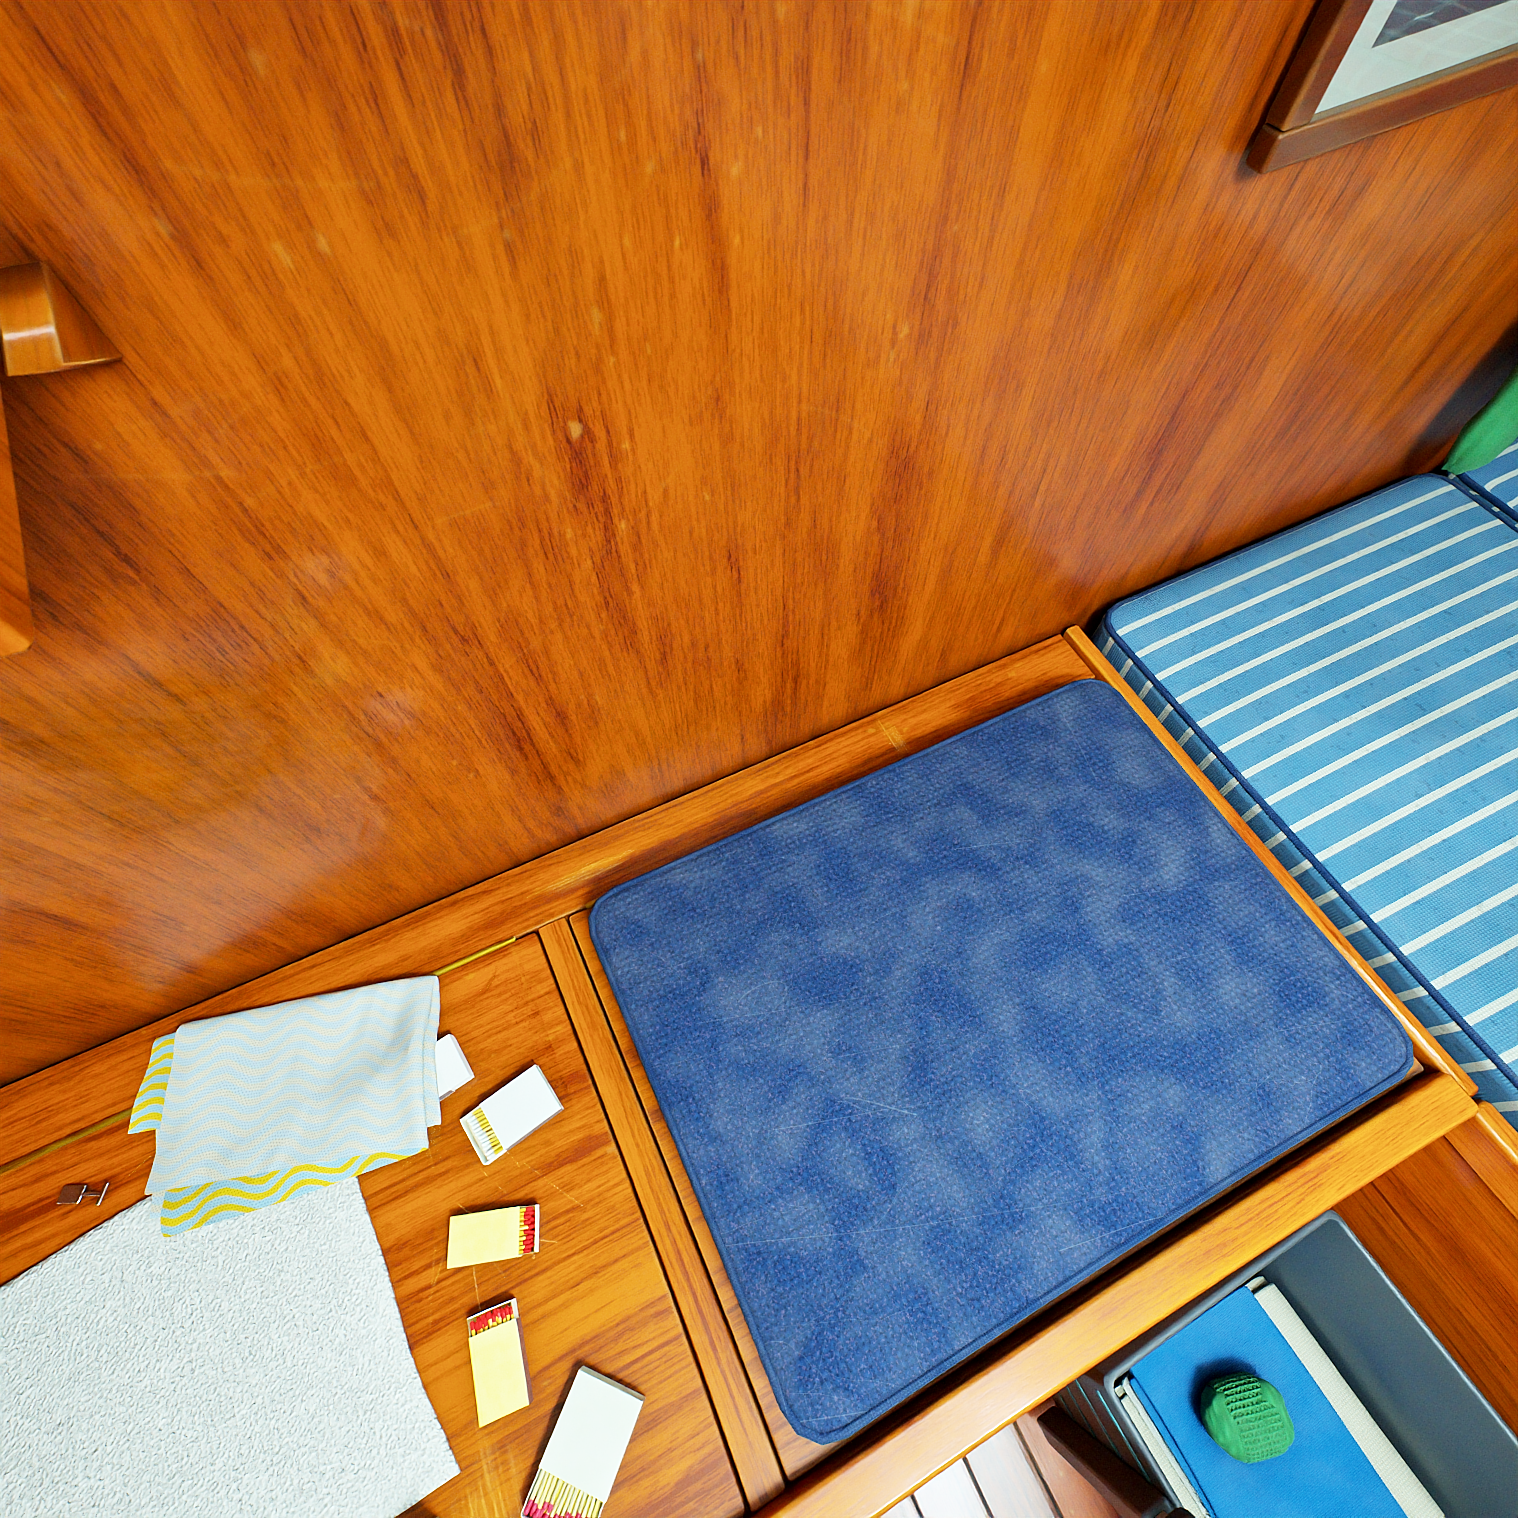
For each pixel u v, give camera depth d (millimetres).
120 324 317
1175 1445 878
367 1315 632
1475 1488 833
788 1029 690
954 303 490
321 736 545
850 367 494
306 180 306
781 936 726
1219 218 535
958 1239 618
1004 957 717
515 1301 637
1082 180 462
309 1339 626
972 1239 618
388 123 304
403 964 766
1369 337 743
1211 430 748
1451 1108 693
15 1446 602
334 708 529
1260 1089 672
